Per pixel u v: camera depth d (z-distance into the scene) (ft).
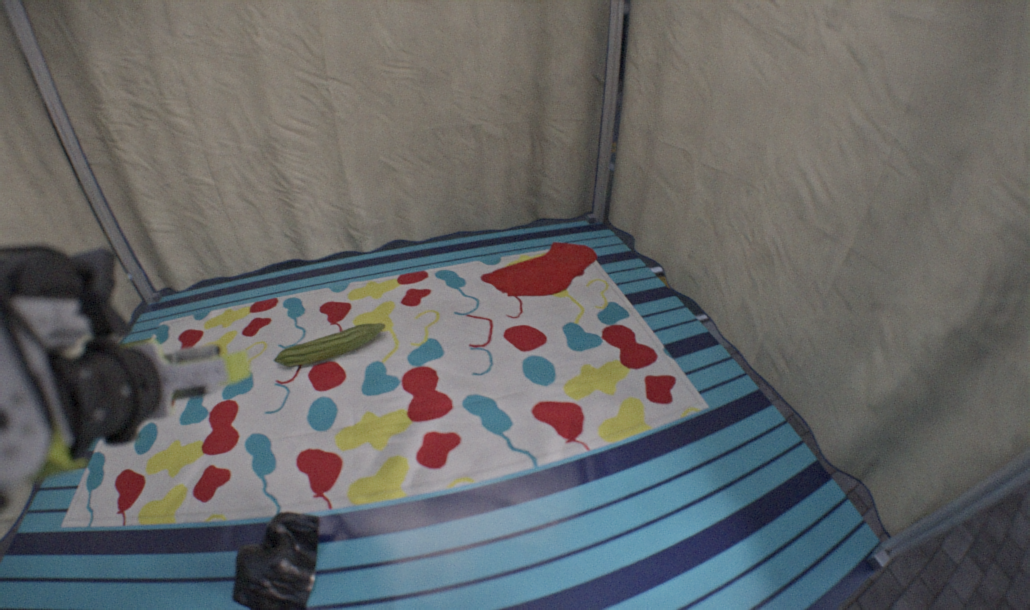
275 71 1.771
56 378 0.375
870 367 1.103
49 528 0.830
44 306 0.356
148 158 1.737
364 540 1.117
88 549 0.829
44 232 1.231
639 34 2.034
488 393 1.674
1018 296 0.571
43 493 0.934
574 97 2.442
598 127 2.704
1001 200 0.574
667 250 2.392
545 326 2.035
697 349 1.882
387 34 1.873
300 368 1.753
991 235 0.615
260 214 2.300
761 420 1.500
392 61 1.978
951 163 0.708
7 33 0.870
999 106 0.530
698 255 2.051
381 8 1.772
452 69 2.139
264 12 1.544
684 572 1.023
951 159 0.704
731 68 1.443
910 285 0.924
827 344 1.300
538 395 1.666
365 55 1.926
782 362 1.556
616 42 2.171
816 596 0.865
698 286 2.132
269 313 2.098
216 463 1.273
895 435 1.000
